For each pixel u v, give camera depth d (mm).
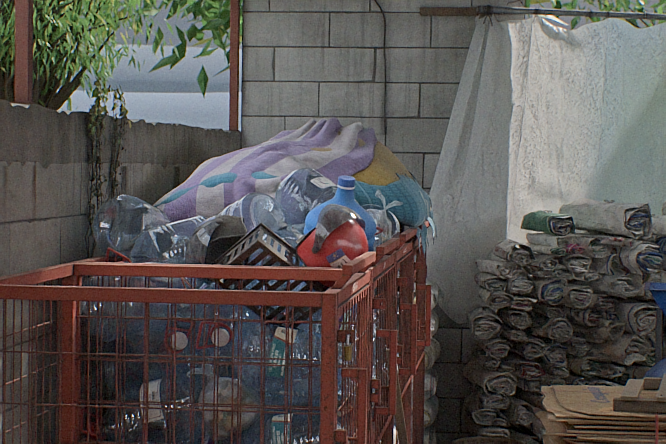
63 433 5767
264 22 10037
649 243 9053
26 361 5759
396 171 7739
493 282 9217
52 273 5487
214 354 5725
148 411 5831
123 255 6024
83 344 6513
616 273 9153
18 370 5669
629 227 9037
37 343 5887
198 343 5824
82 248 6471
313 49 10010
